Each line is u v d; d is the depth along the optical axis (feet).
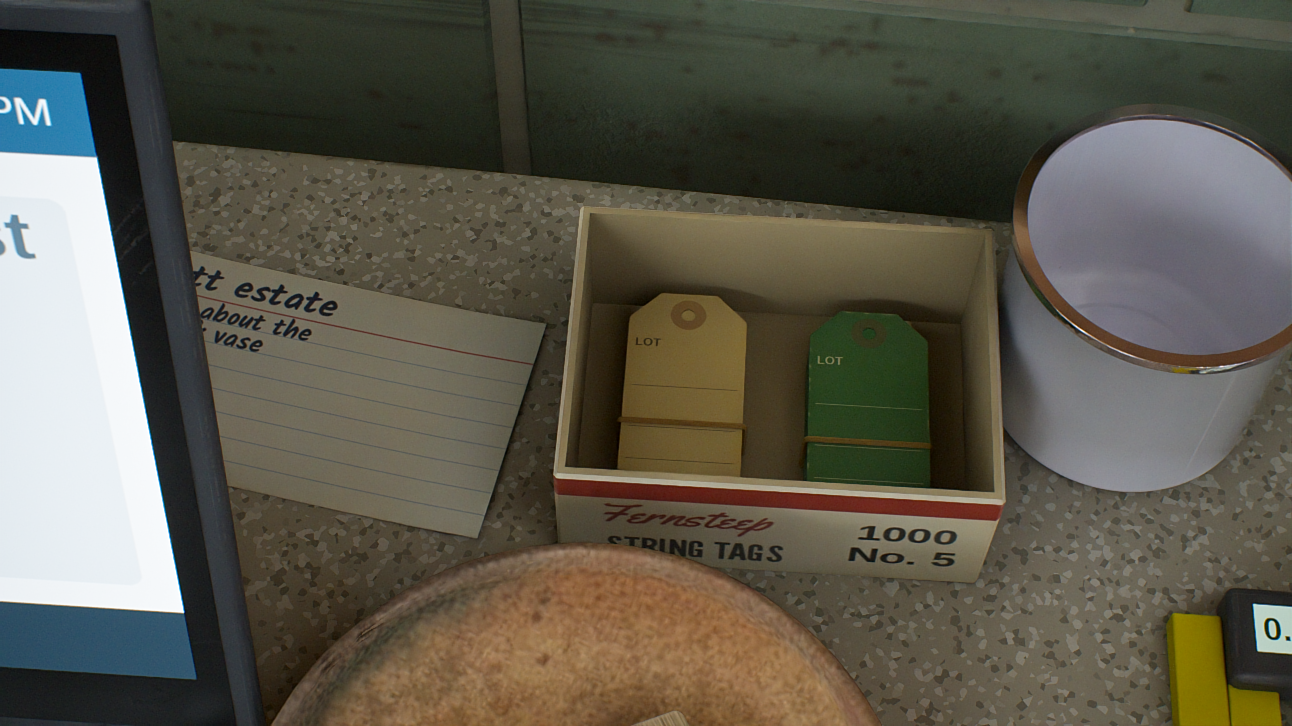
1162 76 1.935
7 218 1.258
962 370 1.882
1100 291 1.945
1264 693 1.690
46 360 1.337
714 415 1.796
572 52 2.006
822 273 1.855
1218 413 1.698
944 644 1.741
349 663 1.559
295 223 1.987
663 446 1.777
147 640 1.525
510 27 1.999
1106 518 1.811
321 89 2.108
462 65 2.045
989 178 2.109
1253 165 1.747
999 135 2.044
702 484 1.643
